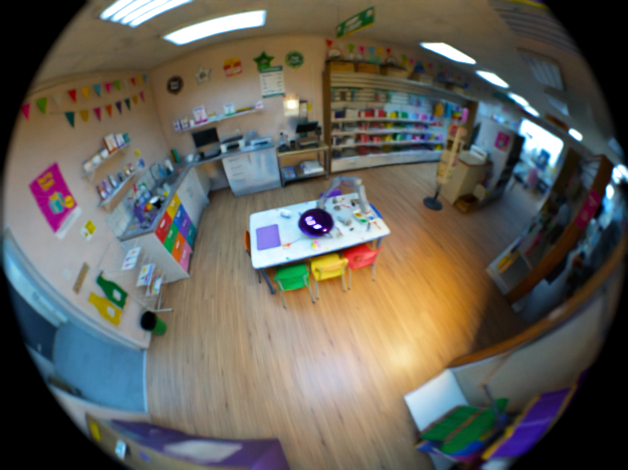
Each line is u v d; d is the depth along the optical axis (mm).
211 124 2821
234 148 2847
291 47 2308
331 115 3129
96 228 990
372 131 3488
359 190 1554
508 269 1639
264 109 2765
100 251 1004
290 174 3572
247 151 2845
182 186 2340
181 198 2266
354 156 3804
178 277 1990
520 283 1241
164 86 1994
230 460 323
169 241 1765
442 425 544
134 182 1733
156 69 1709
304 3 1074
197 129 2777
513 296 1326
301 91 2929
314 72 2731
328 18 1536
